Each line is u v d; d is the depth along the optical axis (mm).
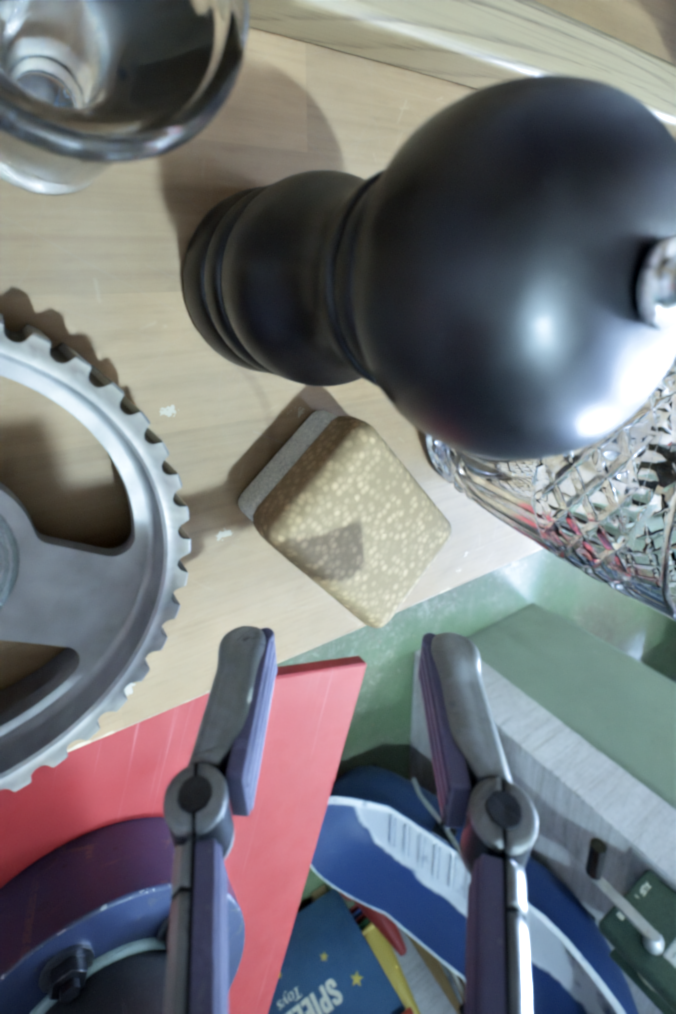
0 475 136
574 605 1946
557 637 1612
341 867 1422
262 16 135
